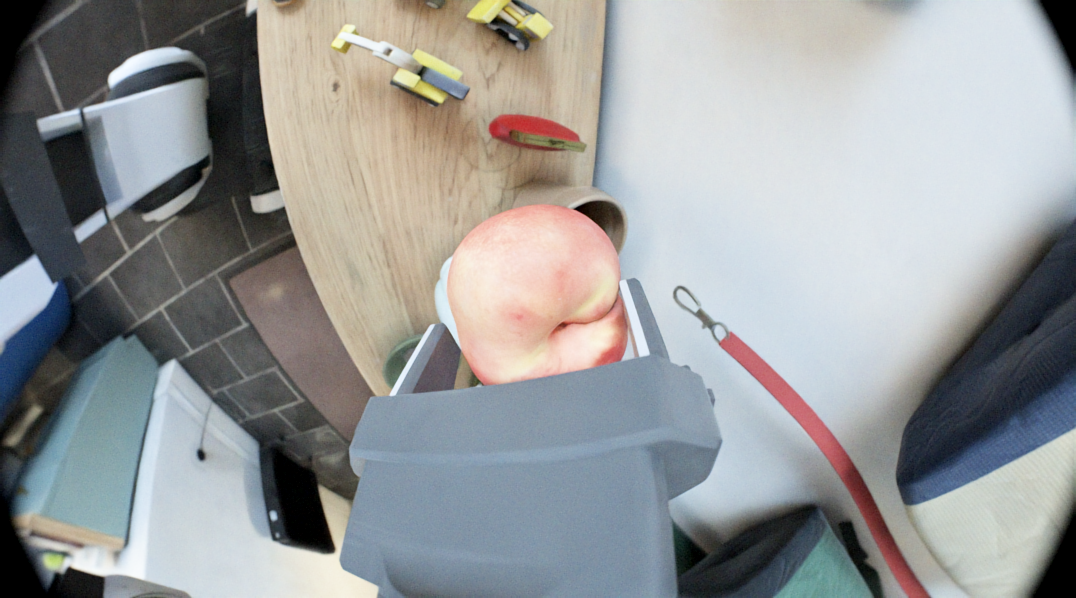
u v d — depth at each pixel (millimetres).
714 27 173
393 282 341
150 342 441
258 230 677
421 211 310
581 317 130
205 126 154
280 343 927
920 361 87
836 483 163
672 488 76
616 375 75
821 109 128
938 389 59
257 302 785
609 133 370
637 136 331
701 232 301
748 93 185
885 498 95
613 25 272
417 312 385
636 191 369
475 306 119
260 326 834
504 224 123
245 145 407
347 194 254
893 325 115
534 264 114
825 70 106
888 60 52
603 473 58
